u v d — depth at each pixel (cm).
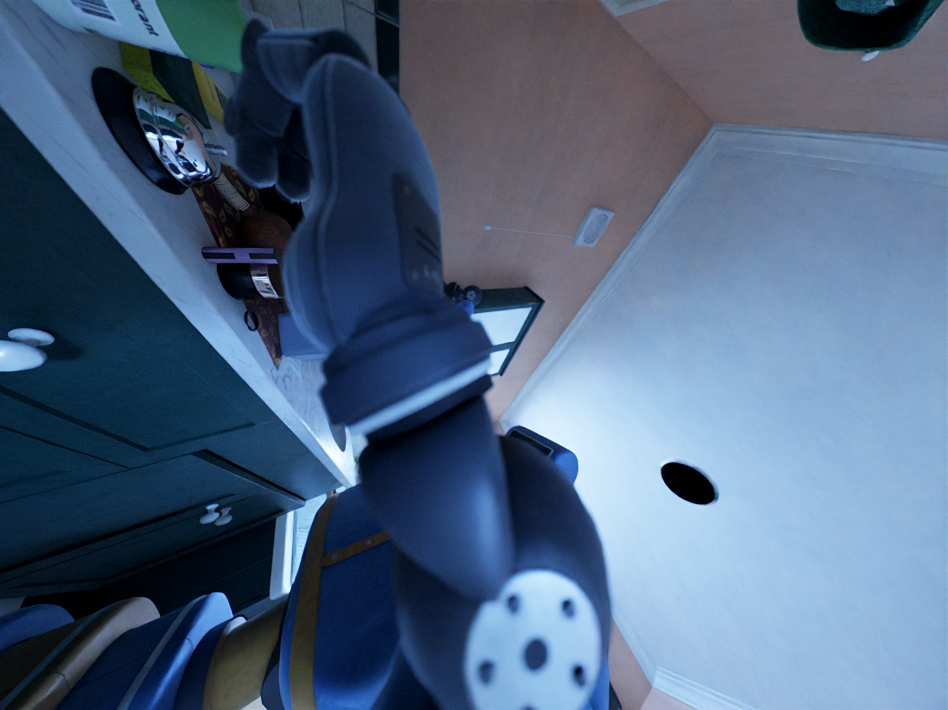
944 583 69.2
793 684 105.3
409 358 5.1
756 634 116.5
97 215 15.4
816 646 97.5
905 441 73.6
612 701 147.8
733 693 128.7
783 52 49.8
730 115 86.0
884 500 78.6
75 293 18.7
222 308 24.3
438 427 5.2
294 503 77.2
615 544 191.9
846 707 90.5
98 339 21.7
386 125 6.5
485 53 51.6
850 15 24.3
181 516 51.3
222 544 78.0
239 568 74.7
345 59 6.0
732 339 110.2
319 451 55.4
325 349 6.2
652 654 174.6
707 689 140.6
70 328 20.2
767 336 99.8
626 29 59.0
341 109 5.8
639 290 144.6
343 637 25.2
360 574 31.2
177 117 16.6
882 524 79.5
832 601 92.2
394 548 6.4
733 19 46.0
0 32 10.0
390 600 28.4
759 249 97.6
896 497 76.3
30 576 43.1
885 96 51.1
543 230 99.8
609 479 187.7
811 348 89.4
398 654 7.4
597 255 132.4
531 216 91.5
